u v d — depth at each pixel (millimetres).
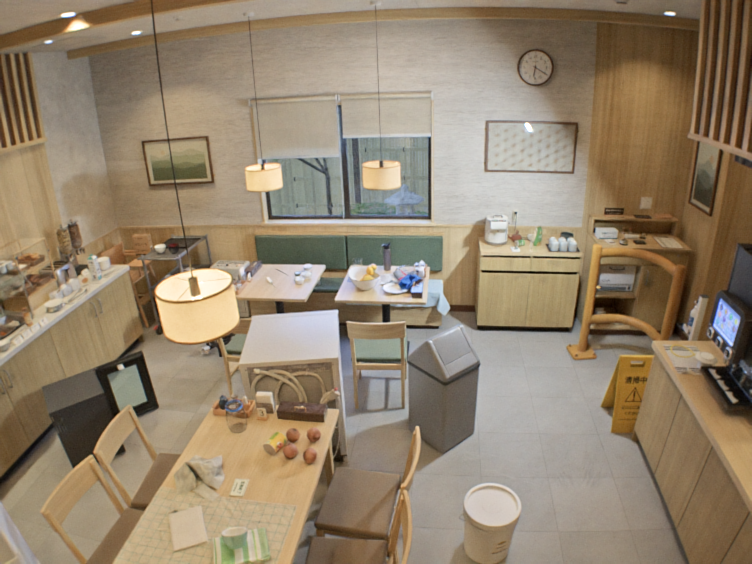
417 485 3129
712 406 2379
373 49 4362
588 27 4013
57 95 4301
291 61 4497
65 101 4427
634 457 3197
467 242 5016
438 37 4244
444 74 4375
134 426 2705
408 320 4979
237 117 4787
